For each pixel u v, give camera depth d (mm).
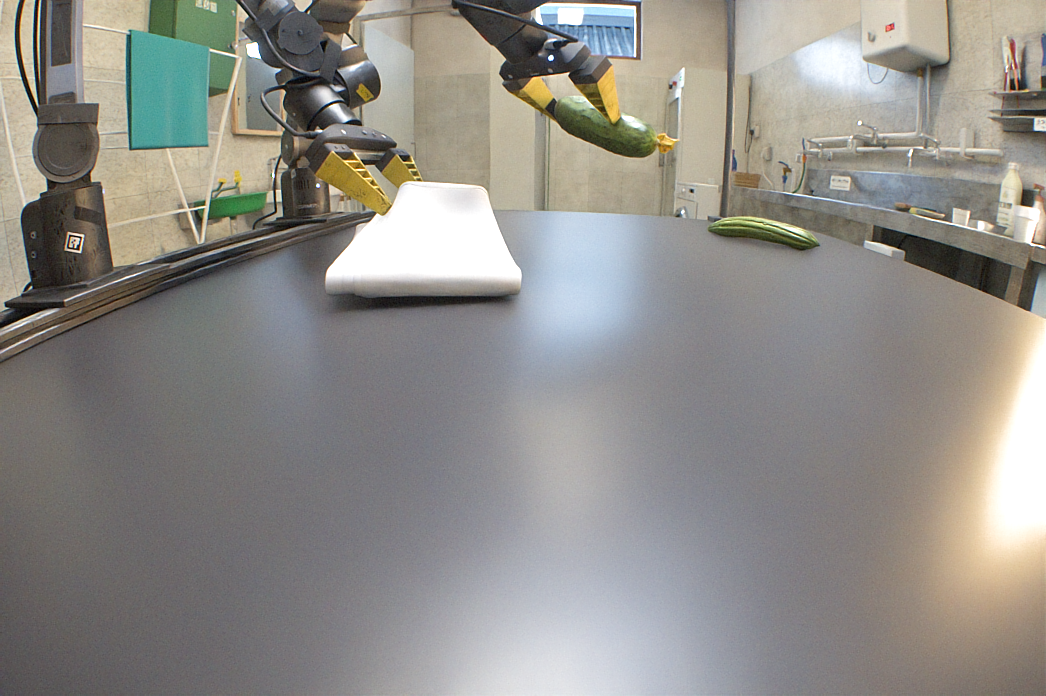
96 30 887
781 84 2582
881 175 1646
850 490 126
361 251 343
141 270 342
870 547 102
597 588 99
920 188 1391
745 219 696
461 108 3942
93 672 58
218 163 1671
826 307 333
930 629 73
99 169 1066
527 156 2904
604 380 206
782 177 2515
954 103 1124
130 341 244
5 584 68
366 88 475
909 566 92
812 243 624
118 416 158
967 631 68
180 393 182
